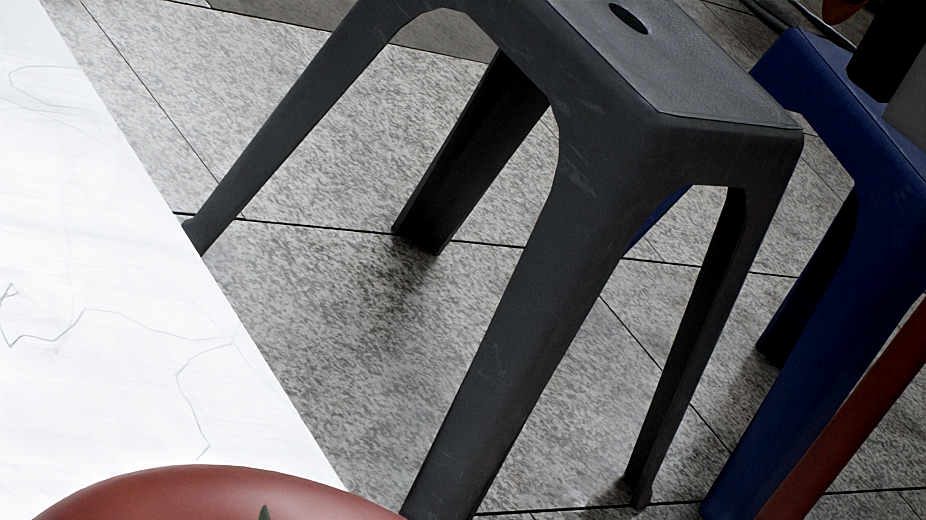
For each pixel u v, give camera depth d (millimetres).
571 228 1357
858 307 1607
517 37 1384
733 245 1558
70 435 282
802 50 1708
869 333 1615
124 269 323
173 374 308
